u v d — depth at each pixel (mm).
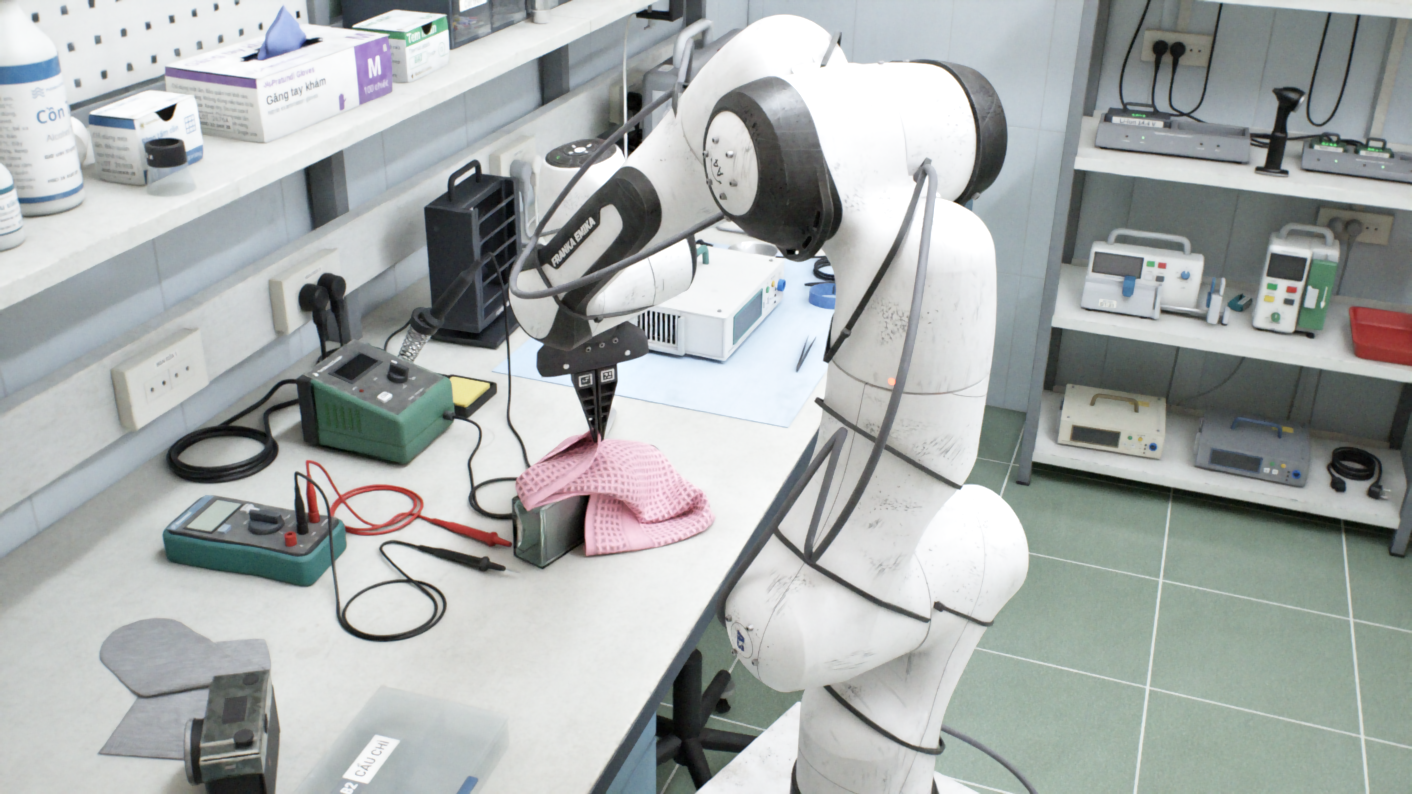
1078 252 3551
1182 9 3209
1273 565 3136
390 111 1522
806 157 853
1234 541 3223
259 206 1810
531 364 1941
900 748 1026
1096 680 2748
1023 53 3388
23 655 1335
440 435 1753
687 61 1104
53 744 1224
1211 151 3035
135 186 1267
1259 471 3267
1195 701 2698
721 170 878
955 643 1016
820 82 880
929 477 913
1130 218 3469
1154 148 3063
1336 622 2945
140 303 1629
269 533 1467
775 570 944
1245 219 3374
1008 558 1020
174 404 1564
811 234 874
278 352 1904
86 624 1382
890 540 925
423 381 1722
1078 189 3443
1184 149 3049
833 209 866
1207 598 3013
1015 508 3331
